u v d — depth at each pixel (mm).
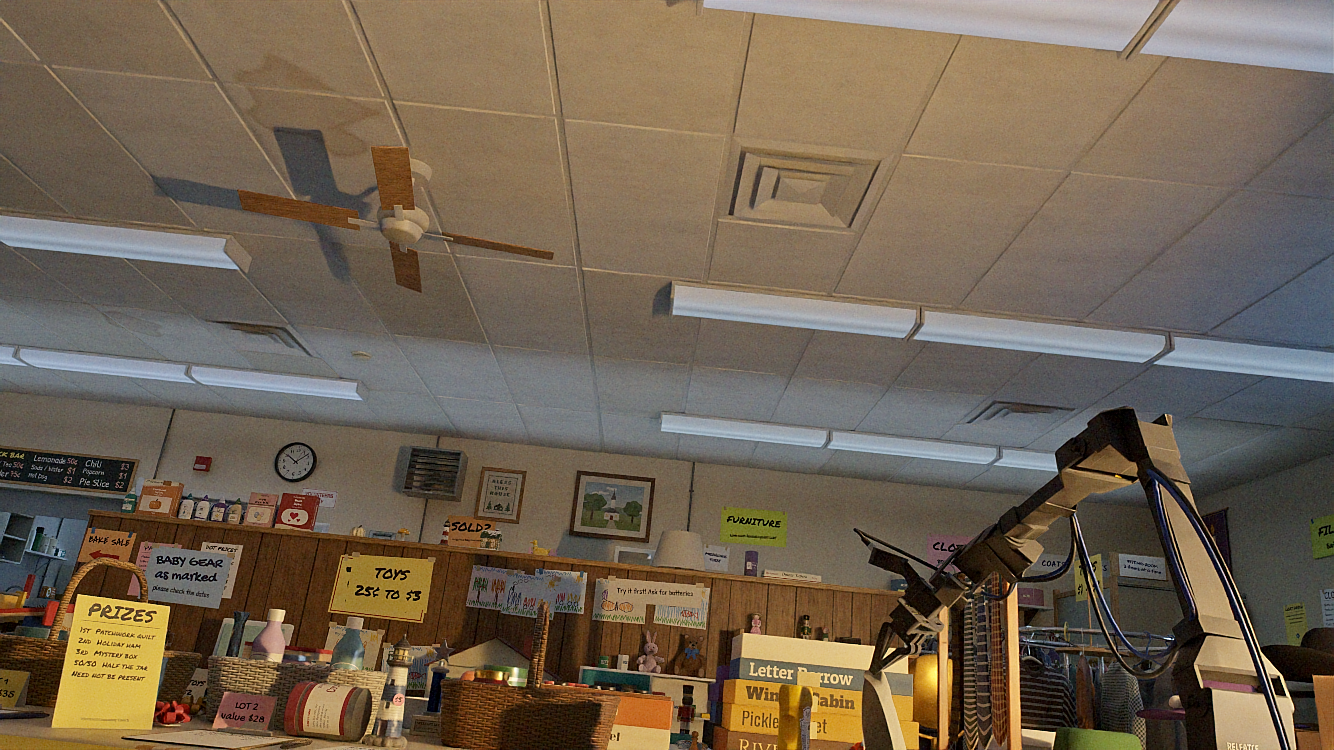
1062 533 7794
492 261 4442
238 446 7762
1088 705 3807
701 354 5374
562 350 5535
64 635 1622
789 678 1930
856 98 2997
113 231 4418
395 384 6533
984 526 7787
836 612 4916
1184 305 4182
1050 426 6019
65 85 3374
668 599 4899
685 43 2822
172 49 3097
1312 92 2763
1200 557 920
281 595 4833
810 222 3762
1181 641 878
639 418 6758
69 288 5356
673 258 4222
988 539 1226
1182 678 849
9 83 3385
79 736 1135
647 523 7662
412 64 3051
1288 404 5233
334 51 3024
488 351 5677
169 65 3185
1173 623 7583
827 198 3595
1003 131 3089
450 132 3412
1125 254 3794
